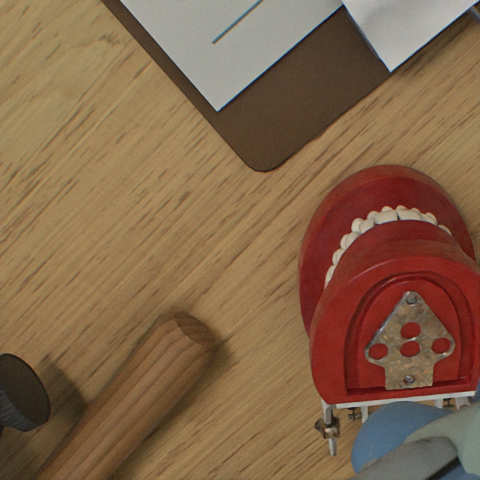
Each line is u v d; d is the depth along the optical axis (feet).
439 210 1.175
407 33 1.037
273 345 1.347
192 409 1.402
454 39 1.104
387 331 1.106
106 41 1.054
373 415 0.424
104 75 1.078
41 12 1.027
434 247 1.070
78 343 1.302
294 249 1.253
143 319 1.291
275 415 1.430
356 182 1.170
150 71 1.082
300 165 1.179
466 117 1.167
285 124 1.133
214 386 1.380
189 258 1.241
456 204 1.242
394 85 1.129
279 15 1.044
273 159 1.159
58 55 1.057
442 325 1.111
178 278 1.258
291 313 1.317
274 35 1.057
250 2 1.031
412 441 0.275
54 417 1.378
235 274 1.265
